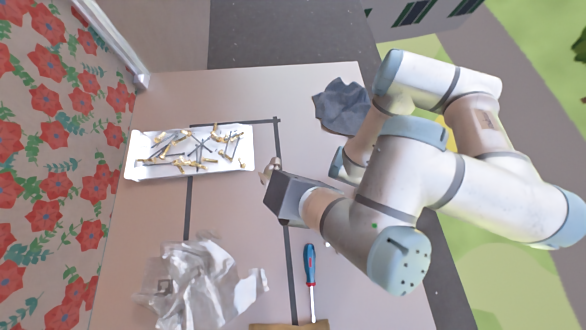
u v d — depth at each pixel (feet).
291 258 1.937
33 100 1.452
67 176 1.641
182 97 2.575
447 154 0.631
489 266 26.648
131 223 2.015
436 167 0.608
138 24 3.107
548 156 25.429
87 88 1.888
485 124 0.827
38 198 1.431
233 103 2.561
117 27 2.658
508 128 28.973
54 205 1.528
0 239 1.222
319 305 1.806
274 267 1.906
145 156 2.270
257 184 2.190
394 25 39.459
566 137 24.323
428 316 1.797
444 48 34.967
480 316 25.058
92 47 1.981
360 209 0.675
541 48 26.365
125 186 2.146
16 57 1.376
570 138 24.048
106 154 2.035
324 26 7.293
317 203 0.862
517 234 0.617
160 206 2.081
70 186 1.657
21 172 1.349
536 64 26.793
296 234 2.016
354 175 1.600
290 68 2.794
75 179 1.703
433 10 34.918
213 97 2.587
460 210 0.627
